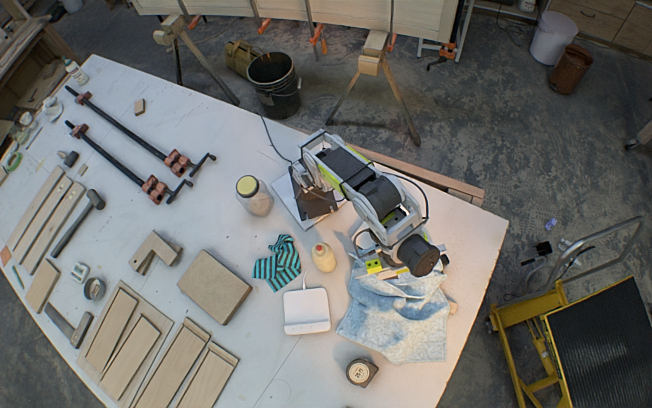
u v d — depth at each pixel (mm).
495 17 2578
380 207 517
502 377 1403
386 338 847
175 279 1012
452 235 1012
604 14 2070
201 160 1178
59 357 1558
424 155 1995
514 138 2004
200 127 1287
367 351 880
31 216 1152
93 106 1387
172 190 1165
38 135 1403
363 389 833
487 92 2188
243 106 2287
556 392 1327
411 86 2250
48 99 1462
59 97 1520
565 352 895
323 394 834
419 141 2011
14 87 2433
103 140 1319
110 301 969
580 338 906
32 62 2565
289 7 1546
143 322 933
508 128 2041
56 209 1155
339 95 2256
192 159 1219
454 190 1100
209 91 2394
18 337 1612
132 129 1327
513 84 2210
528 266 1639
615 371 834
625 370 828
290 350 896
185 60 2605
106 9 3333
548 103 2116
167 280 1012
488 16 2587
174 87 1416
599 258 1604
